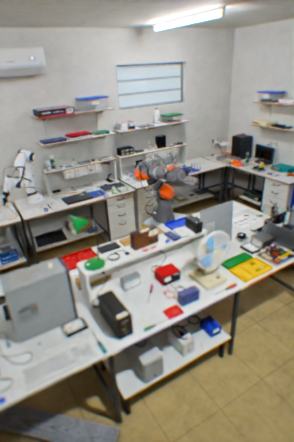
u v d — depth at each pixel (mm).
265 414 2235
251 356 2685
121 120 4541
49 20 3137
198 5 2810
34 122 3942
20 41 3540
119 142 4656
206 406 2313
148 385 2215
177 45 4550
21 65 3463
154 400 2378
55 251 4433
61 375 1715
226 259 2639
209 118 5356
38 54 3508
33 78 3750
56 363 1765
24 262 3880
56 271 1901
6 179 3472
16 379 1706
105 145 4559
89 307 2199
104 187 4368
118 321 1844
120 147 4695
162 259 2693
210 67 4983
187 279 2425
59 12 2745
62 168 4195
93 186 4498
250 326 2990
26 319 2077
